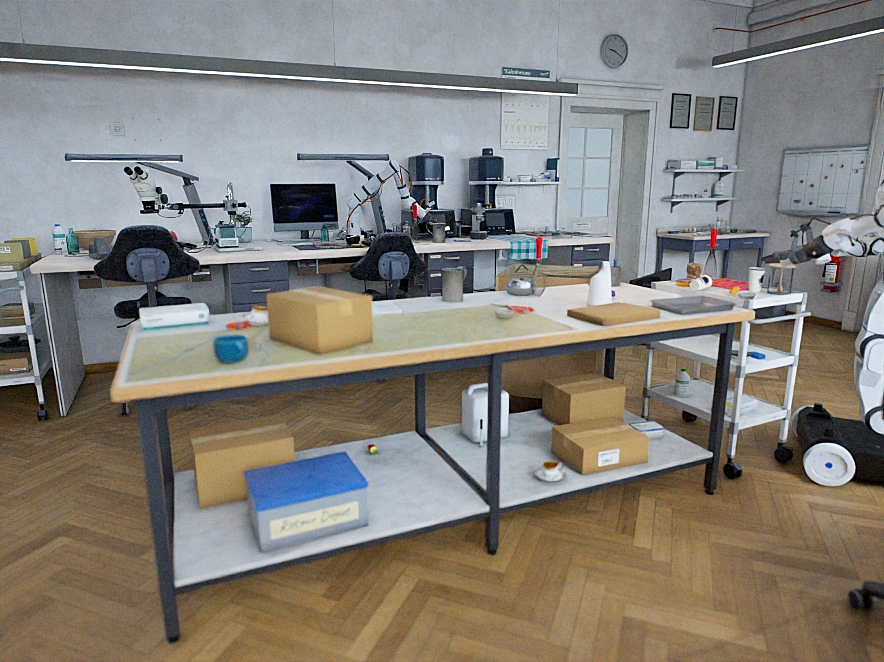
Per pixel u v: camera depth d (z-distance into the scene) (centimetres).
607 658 178.6
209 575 185.9
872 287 560.3
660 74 601.5
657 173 626.2
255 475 212.6
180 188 451.7
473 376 441.0
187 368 175.1
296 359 183.5
